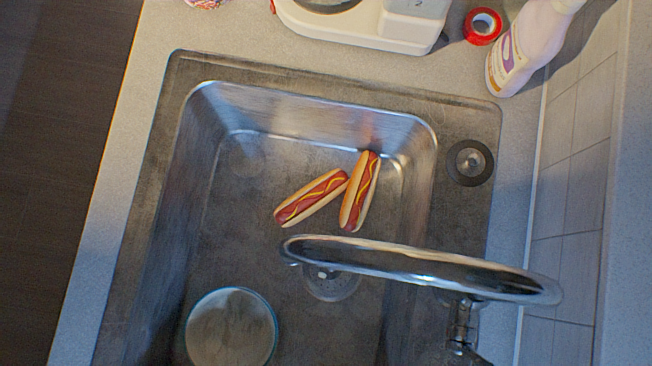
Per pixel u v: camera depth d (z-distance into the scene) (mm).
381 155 919
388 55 752
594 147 570
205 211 896
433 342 677
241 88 746
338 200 904
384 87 739
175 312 845
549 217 653
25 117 1654
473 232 704
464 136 729
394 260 317
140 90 736
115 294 680
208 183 901
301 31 735
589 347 507
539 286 333
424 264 314
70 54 1696
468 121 733
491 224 710
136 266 688
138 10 1728
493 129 730
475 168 712
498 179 721
